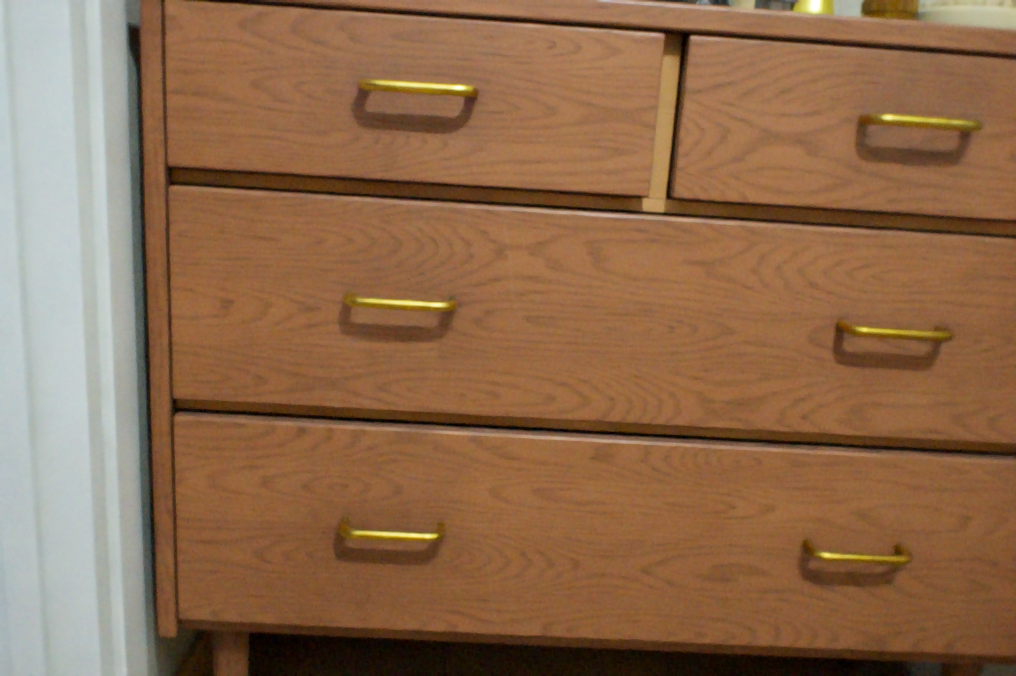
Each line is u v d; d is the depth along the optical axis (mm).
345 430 828
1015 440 845
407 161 772
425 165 773
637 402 828
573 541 860
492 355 814
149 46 746
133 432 814
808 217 809
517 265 795
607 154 774
